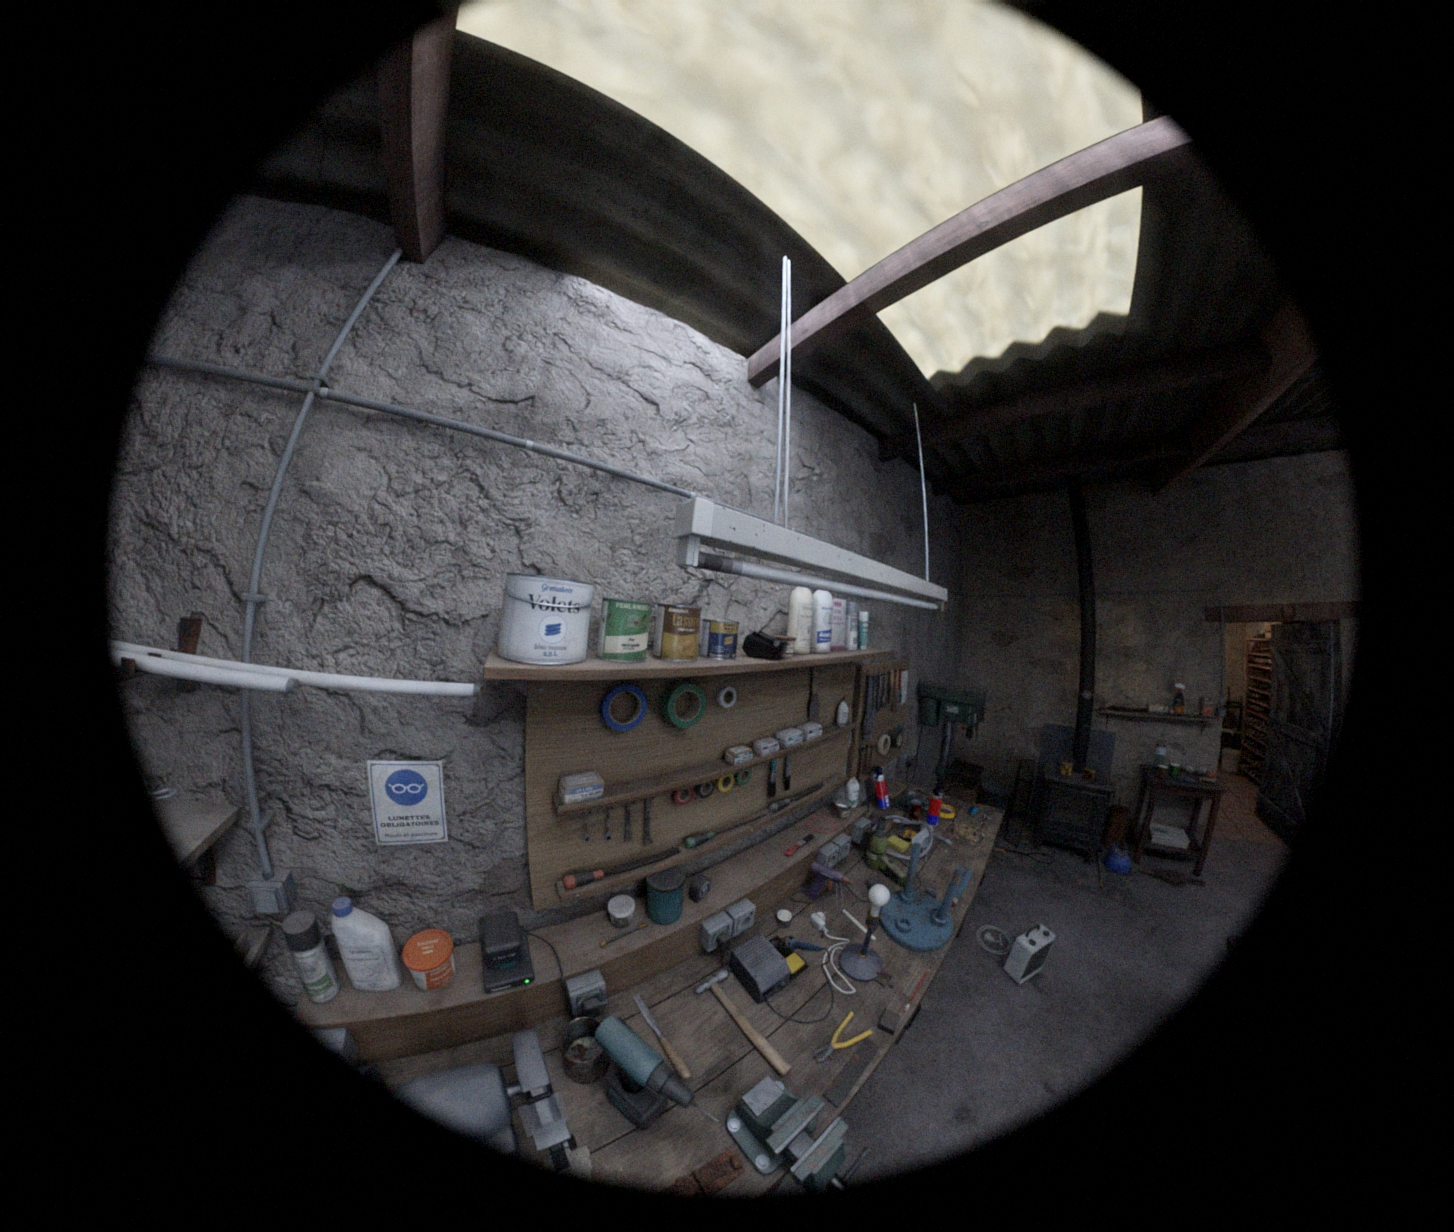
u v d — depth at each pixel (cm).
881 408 155.4
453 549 54.1
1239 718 162.9
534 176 40.9
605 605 61.2
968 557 311.7
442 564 52.4
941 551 258.6
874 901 58.9
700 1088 25.5
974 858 93.9
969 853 97.6
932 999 75.9
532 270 61.7
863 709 143.9
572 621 51.7
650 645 81.8
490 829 50.5
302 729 31.0
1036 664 240.4
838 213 56.1
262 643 28.3
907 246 59.7
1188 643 138.8
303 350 31.0
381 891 33.4
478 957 36.6
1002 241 44.3
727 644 76.5
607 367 75.7
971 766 168.6
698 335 97.9
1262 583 94.4
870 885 86.8
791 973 54.0
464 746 51.0
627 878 60.0
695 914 63.6
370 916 26.1
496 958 34.0
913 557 207.1
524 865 53.7
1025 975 70.4
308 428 34.1
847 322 79.4
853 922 72.3
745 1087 25.9
